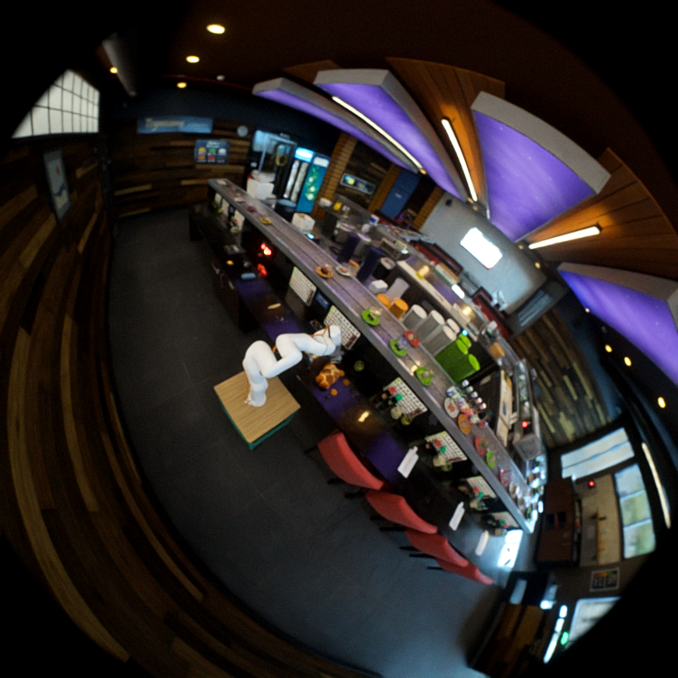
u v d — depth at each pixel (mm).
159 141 1695
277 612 622
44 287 353
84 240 875
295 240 1793
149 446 1092
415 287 2901
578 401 2561
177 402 1427
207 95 1456
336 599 821
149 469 987
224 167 3258
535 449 1155
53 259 416
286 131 3276
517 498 917
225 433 1479
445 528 937
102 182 1081
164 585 293
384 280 3429
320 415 1947
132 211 2425
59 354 471
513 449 1397
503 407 1678
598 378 2045
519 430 1388
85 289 925
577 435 2588
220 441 1420
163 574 354
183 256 2479
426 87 615
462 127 937
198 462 1231
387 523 1439
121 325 1487
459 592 913
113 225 1857
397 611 768
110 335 1360
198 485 1120
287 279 1853
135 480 775
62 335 528
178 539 726
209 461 1279
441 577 1073
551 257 2146
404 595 909
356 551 1188
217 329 2043
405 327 1581
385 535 1352
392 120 1221
